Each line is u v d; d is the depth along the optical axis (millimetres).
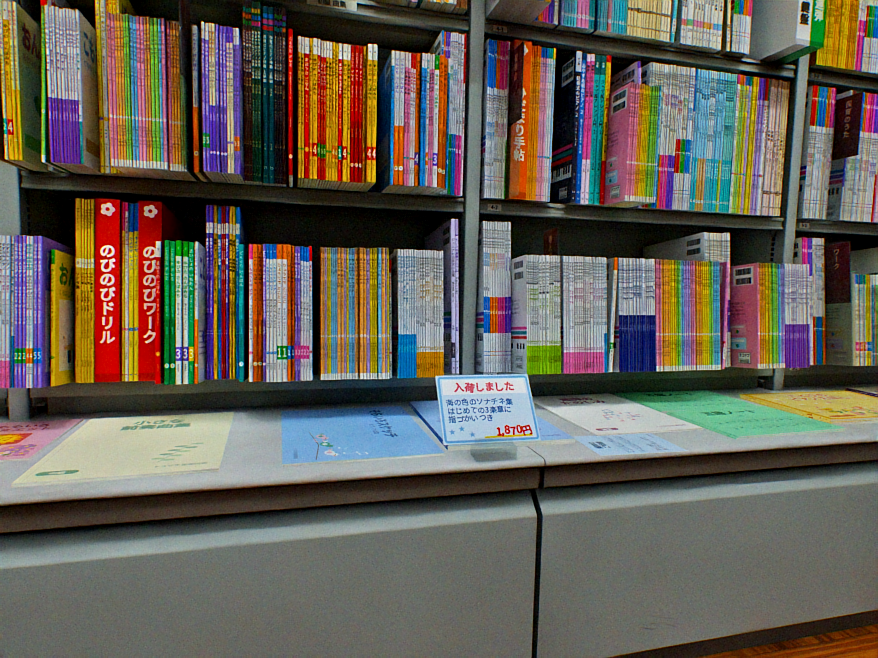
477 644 811
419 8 1062
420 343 990
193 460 743
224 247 972
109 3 901
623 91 1110
